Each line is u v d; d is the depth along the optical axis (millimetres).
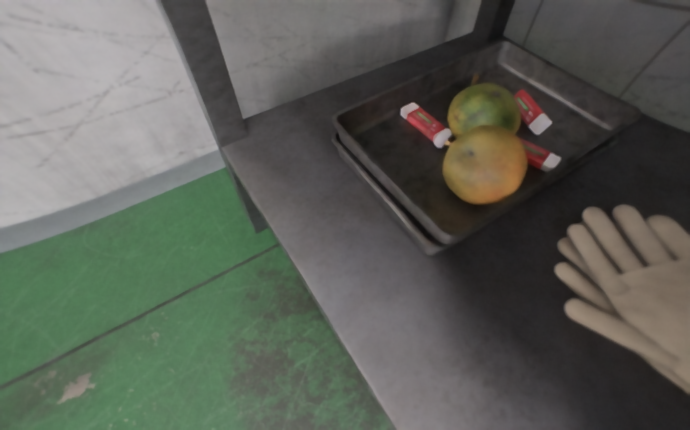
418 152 435
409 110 462
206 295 596
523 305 364
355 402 508
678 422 315
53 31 474
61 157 571
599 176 465
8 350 553
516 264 390
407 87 462
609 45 589
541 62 494
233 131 478
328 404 506
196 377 524
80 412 504
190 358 539
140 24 505
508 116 387
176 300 590
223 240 657
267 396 511
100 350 546
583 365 332
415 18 768
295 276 617
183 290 600
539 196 445
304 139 498
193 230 668
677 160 481
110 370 530
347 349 337
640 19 553
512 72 530
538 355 336
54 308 583
